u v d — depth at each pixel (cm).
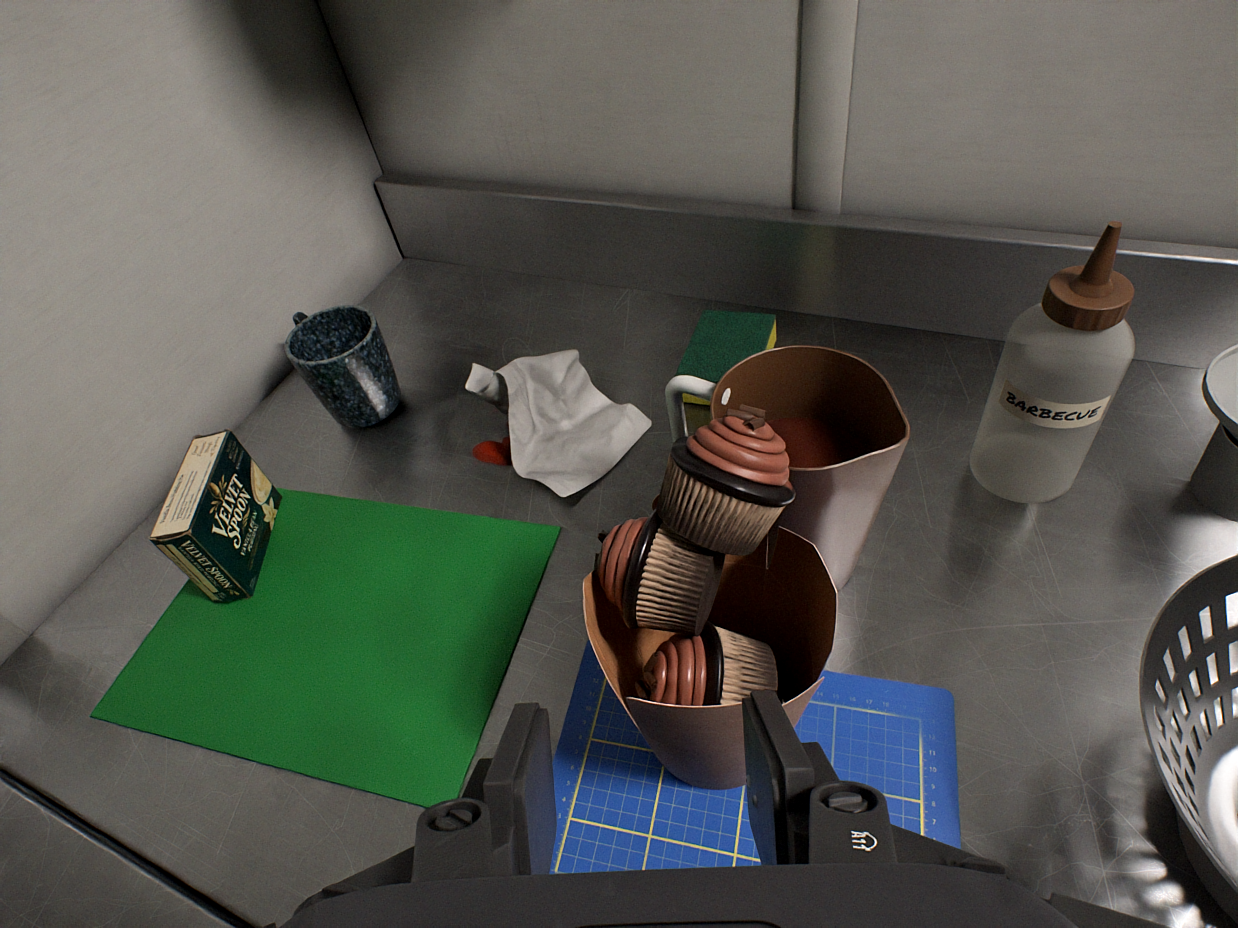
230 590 59.8
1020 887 8.9
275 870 46.9
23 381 58.5
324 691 54.4
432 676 53.9
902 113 59.5
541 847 14.9
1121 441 58.3
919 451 60.7
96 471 65.3
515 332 79.5
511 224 81.8
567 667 52.9
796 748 13.8
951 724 46.1
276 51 71.8
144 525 69.0
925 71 56.7
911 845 11.9
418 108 78.9
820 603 37.9
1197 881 39.2
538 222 80.0
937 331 69.5
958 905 8.5
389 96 79.3
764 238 69.9
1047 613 50.1
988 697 47.1
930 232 63.1
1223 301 57.3
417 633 56.4
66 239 59.0
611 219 75.7
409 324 83.5
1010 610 50.6
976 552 53.9
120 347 64.7
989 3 52.0
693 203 71.9
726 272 74.5
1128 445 57.9
